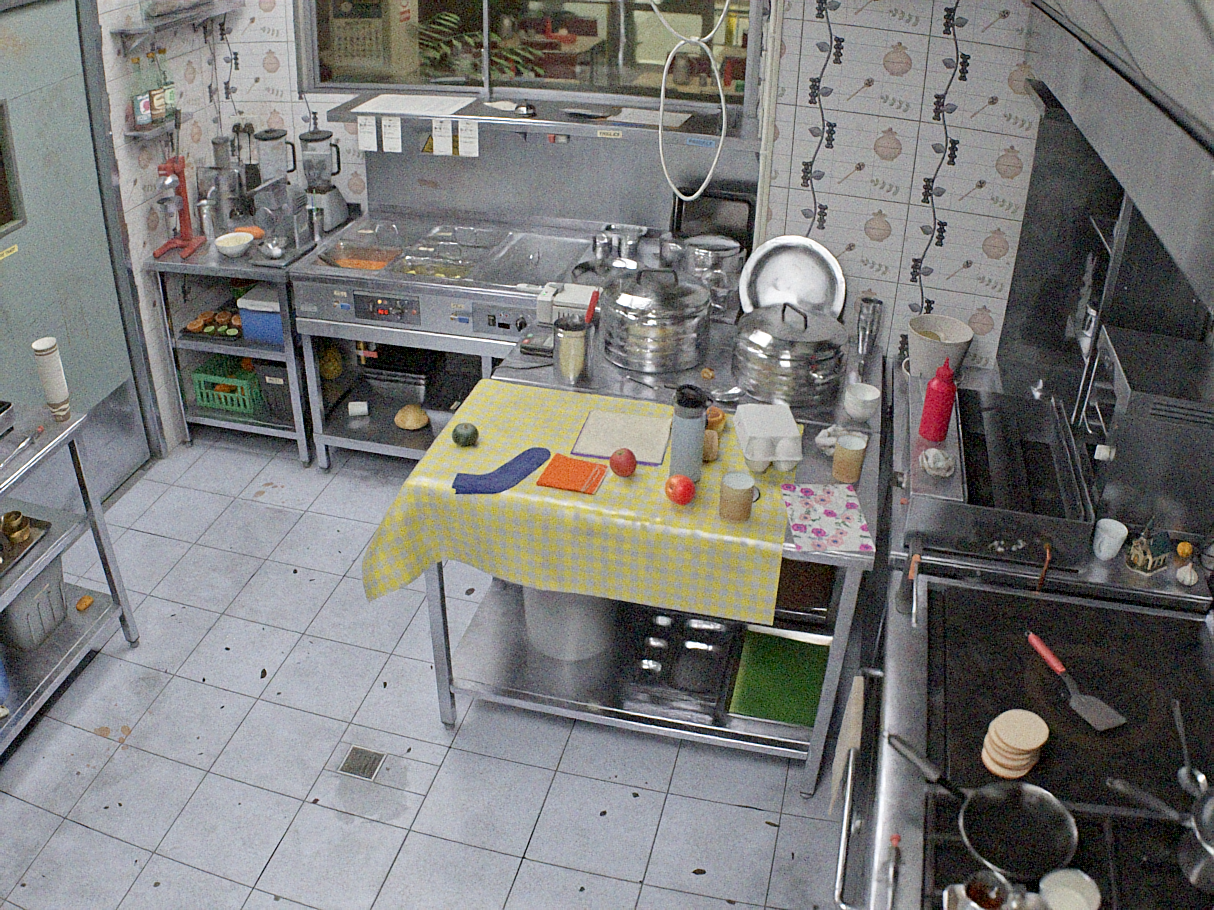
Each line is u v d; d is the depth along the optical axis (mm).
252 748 2984
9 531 2867
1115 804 1770
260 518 4000
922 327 3195
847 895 2149
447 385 4231
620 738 3093
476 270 3783
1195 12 804
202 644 3364
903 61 2905
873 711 2415
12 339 3355
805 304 3334
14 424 2826
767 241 3299
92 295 3772
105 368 3932
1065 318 3138
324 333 3893
